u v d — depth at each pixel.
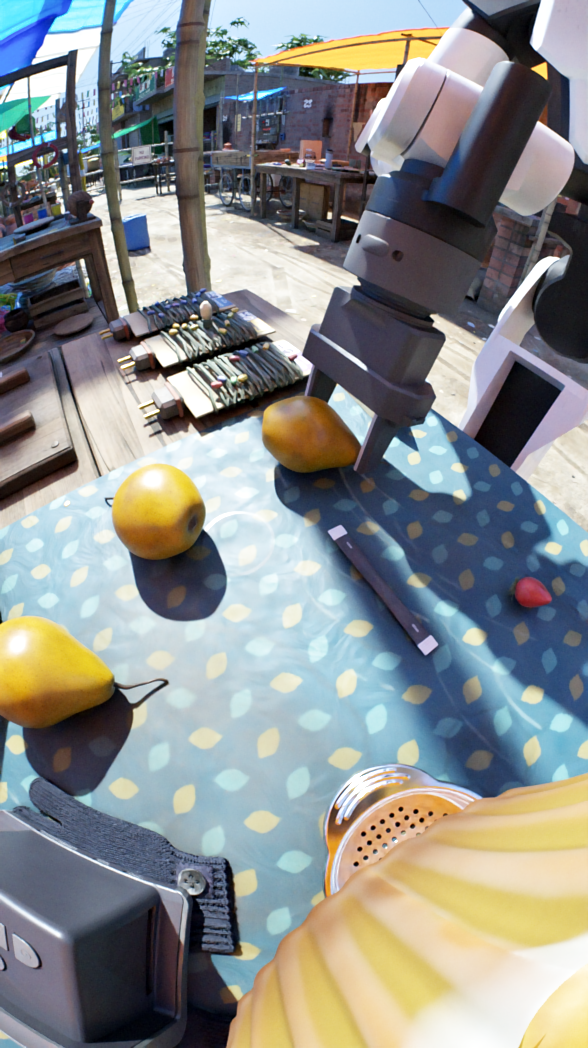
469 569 0.274
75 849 0.114
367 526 0.289
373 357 0.248
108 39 0.545
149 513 0.208
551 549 0.294
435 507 0.309
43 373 0.353
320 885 0.137
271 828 0.155
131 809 0.147
